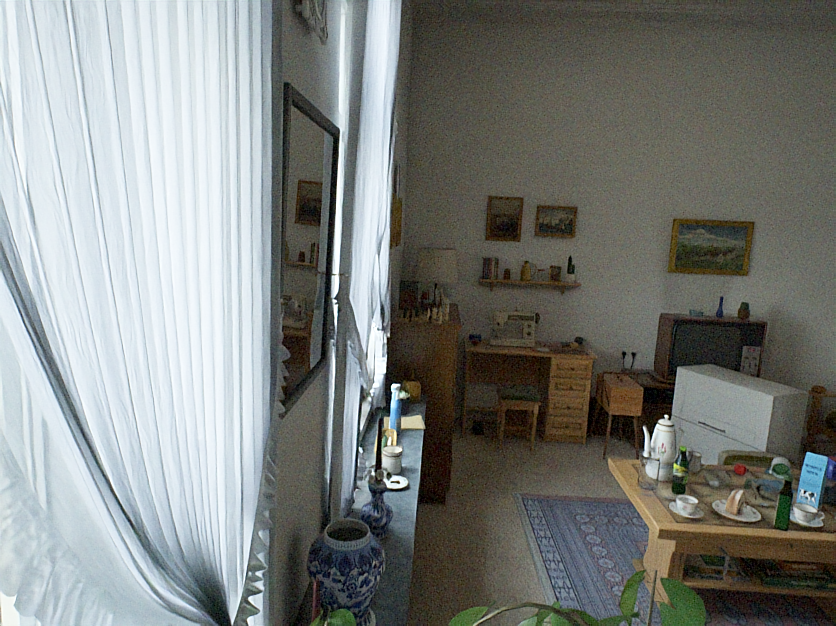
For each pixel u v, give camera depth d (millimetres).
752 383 3979
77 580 536
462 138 4899
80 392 488
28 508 468
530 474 4154
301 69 1261
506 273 4961
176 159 566
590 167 4883
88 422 504
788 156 4788
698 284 4992
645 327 5075
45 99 387
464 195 4974
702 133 4794
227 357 804
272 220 956
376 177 1902
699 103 4758
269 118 883
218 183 700
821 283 4937
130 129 500
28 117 395
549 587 2850
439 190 4978
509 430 4893
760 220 4881
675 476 2651
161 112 560
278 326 991
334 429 1711
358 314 1810
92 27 442
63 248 427
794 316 4993
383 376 2998
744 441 3880
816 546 2351
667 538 2381
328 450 1842
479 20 4740
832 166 4782
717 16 4502
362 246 1779
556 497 3803
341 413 1721
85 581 547
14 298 374
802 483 2549
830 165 4782
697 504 2460
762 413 3758
